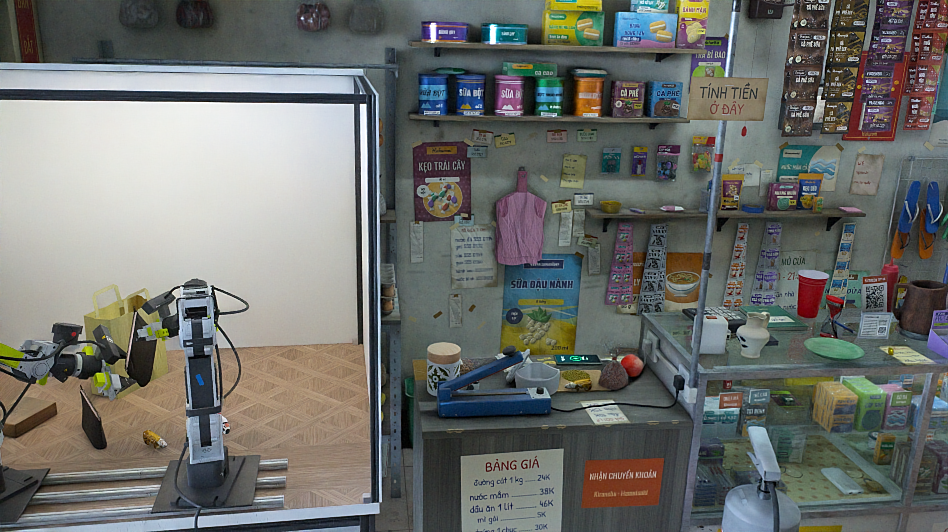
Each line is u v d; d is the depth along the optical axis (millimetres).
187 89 2522
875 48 2077
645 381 2526
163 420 2272
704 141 3477
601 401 2379
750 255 3693
